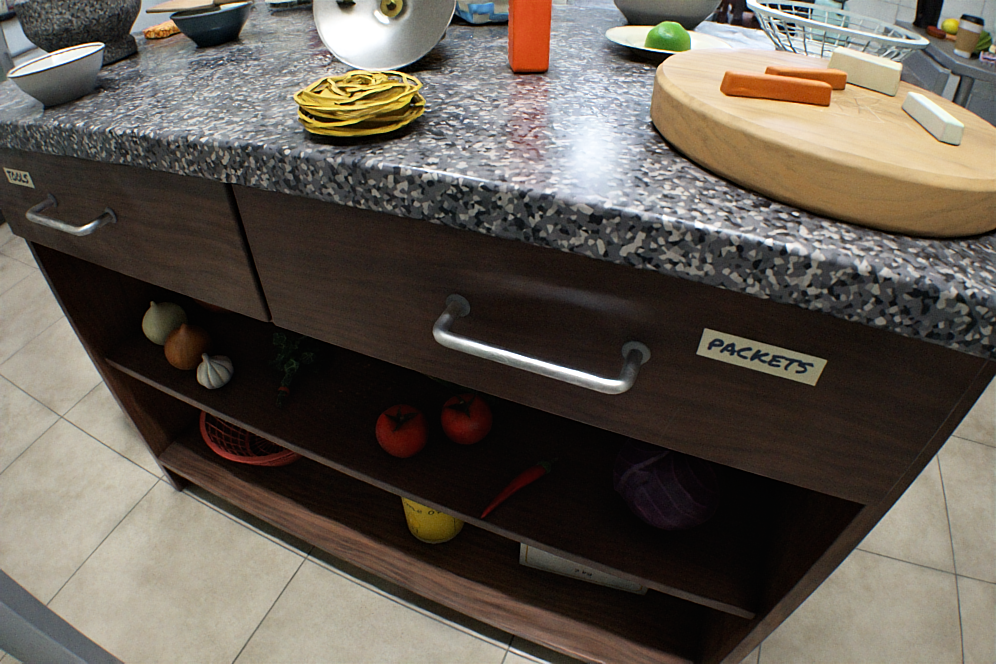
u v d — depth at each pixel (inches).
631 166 11.24
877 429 11.40
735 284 9.76
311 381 30.60
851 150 8.98
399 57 17.10
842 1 45.67
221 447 36.23
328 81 12.61
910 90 13.10
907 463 11.56
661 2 21.84
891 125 10.36
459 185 10.90
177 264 18.96
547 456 26.65
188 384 30.34
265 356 32.19
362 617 34.34
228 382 30.50
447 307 14.10
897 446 11.42
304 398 29.60
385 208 12.04
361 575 36.67
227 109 14.87
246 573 36.41
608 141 12.32
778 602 18.28
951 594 33.10
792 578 17.71
